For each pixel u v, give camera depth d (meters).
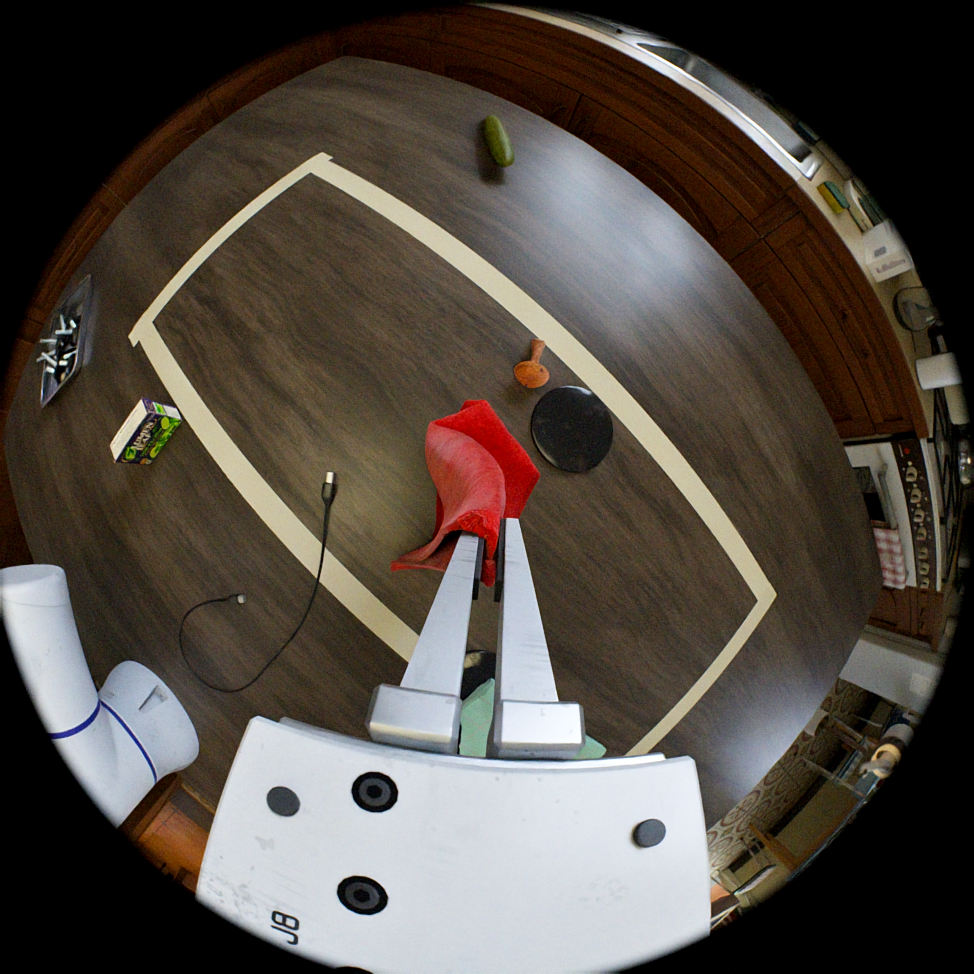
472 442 0.251
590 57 0.301
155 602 0.356
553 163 0.396
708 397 0.422
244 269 0.360
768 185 0.342
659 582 0.419
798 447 0.443
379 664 0.389
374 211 0.375
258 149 0.346
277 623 0.376
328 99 0.352
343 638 0.384
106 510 0.343
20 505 0.300
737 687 0.441
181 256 0.344
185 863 0.980
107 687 0.274
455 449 0.243
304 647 0.380
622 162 0.557
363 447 0.383
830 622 0.467
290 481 0.376
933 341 0.349
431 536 0.392
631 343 0.410
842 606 0.471
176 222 0.337
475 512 0.129
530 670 0.080
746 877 1.170
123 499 0.348
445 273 0.387
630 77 0.309
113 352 0.336
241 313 0.362
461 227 0.387
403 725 0.062
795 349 0.609
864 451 0.559
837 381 0.545
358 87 0.356
